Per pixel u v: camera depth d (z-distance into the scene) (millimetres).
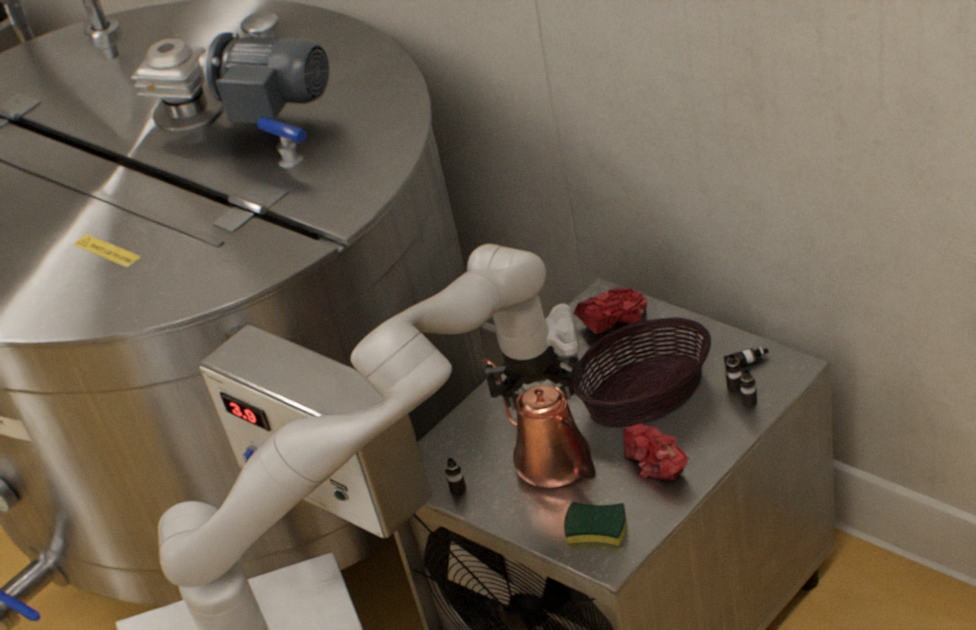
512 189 3389
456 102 3305
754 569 3046
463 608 3049
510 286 2408
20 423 2838
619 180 3175
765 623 3189
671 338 3033
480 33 3123
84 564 3127
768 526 3018
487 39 3123
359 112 2965
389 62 3062
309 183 2840
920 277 2876
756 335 3010
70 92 3137
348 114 2965
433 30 3197
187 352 2700
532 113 3192
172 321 2643
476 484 2851
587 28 2946
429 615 3171
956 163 2656
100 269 2758
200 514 2397
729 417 2881
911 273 2883
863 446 3280
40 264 2790
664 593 2798
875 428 3221
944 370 2998
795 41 2683
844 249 2941
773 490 2972
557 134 3193
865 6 2551
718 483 2790
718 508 2828
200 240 2774
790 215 2964
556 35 3005
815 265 3013
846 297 3022
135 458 2855
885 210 2819
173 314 2655
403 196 2834
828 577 3380
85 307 2696
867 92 2666
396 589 3505
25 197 2927
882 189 2790
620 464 2839
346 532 3110
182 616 2703
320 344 2812
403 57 3067
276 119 2984
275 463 2281
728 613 3035
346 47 3116
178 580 2387
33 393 2762
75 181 2940
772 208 2979
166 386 2741
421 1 3159
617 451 2860
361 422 2241
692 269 3225
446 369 2210
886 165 2749
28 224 2871
